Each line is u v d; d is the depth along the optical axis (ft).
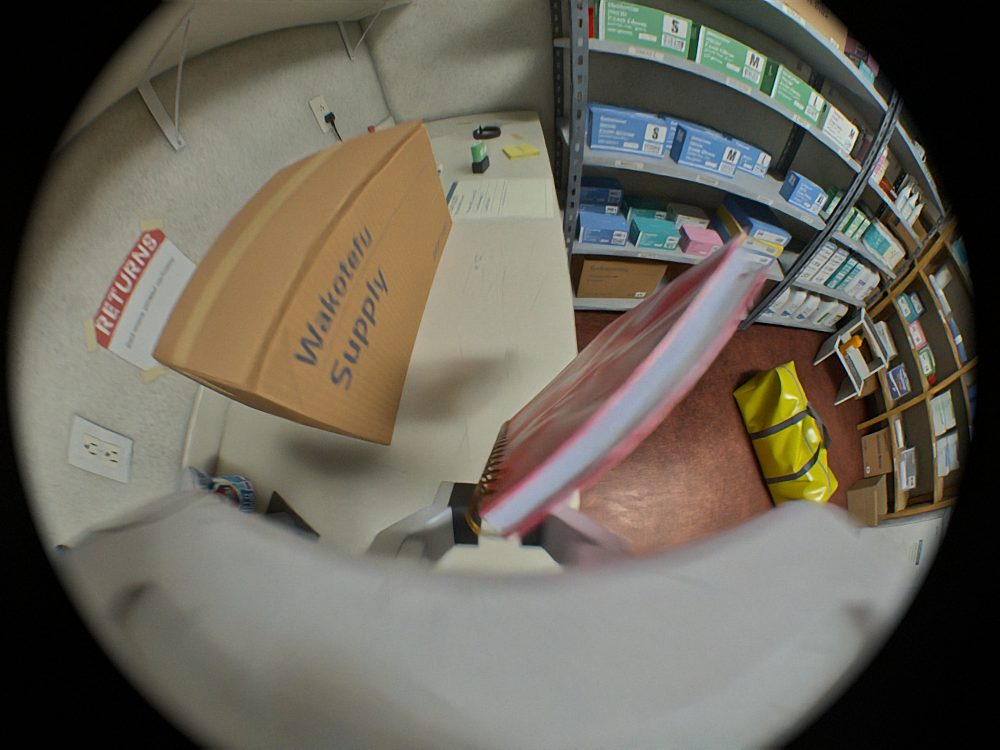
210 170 0.749
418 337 1.138
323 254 0.543
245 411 1.097
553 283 1.177
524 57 1.844
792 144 1.450
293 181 0.793
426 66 1.960
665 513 2.963
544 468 0.174
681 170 1.805
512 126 2.201
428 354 1.096
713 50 0.667
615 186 2.779
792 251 2.725
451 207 1.510
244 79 0.608
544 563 0.714
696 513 2.851
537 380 0.992
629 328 0.333
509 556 0.738
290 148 1.317
